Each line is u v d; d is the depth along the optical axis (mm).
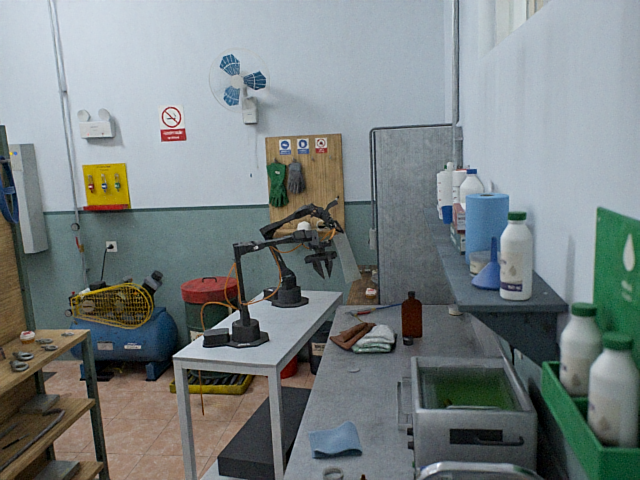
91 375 2856
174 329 4336
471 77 2573
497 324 1285
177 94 4176
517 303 1199
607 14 937
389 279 3173
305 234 2507
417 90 3940
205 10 4031
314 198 4169
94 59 4209
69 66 4246
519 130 1615
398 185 3064
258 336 2525
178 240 4398
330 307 3001
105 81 4231
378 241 3140
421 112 3965
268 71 3775
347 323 2742
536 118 1419
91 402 2846
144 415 3717
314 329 2744
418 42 3878
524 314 1272
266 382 4123
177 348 4580
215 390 3960
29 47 4259
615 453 752
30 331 2702
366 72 3963
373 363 2252
